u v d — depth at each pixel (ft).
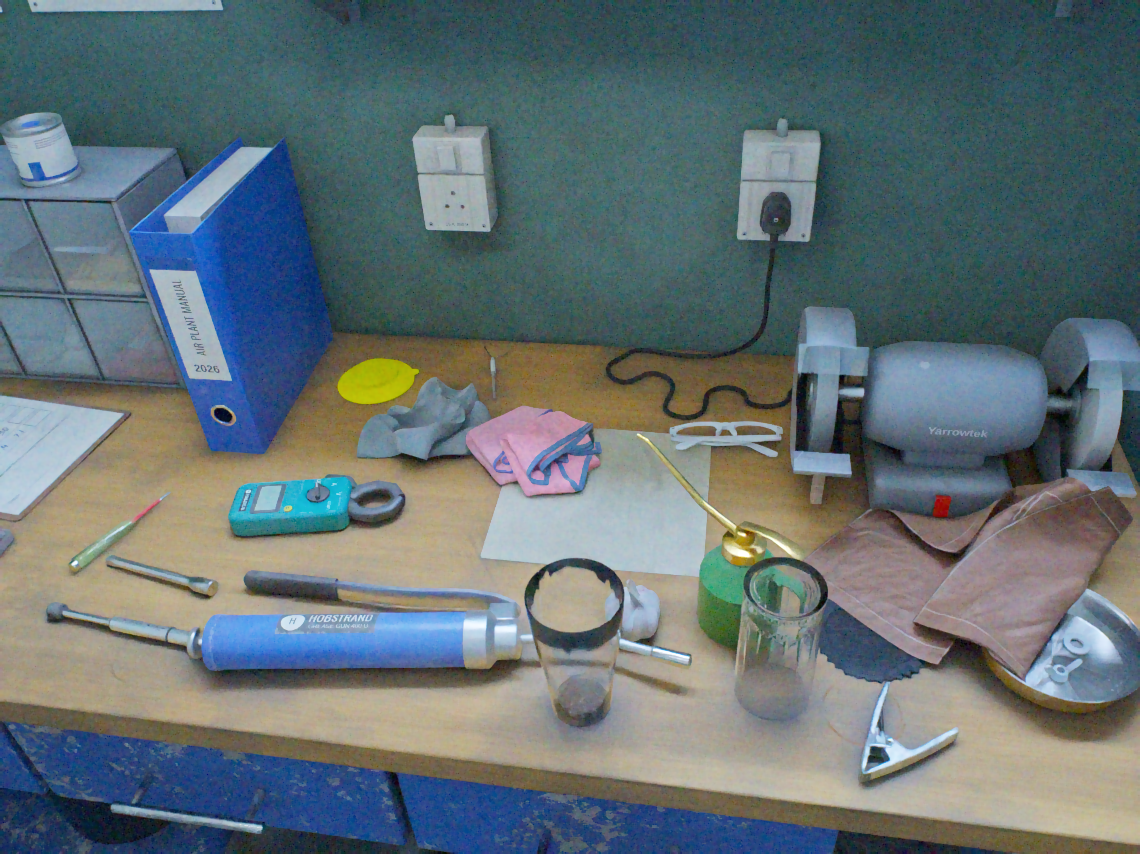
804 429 3.701
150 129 4.302
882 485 3.465
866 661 3.033
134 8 3.941
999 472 3.450
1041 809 2.616
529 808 2.985
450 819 3.115
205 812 3.386
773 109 3.773
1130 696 2.886
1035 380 3.241
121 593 3.442
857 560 3.375
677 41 3.674
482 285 4.520
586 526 3.588
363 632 3.014
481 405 4.072
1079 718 2.835
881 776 2.719
